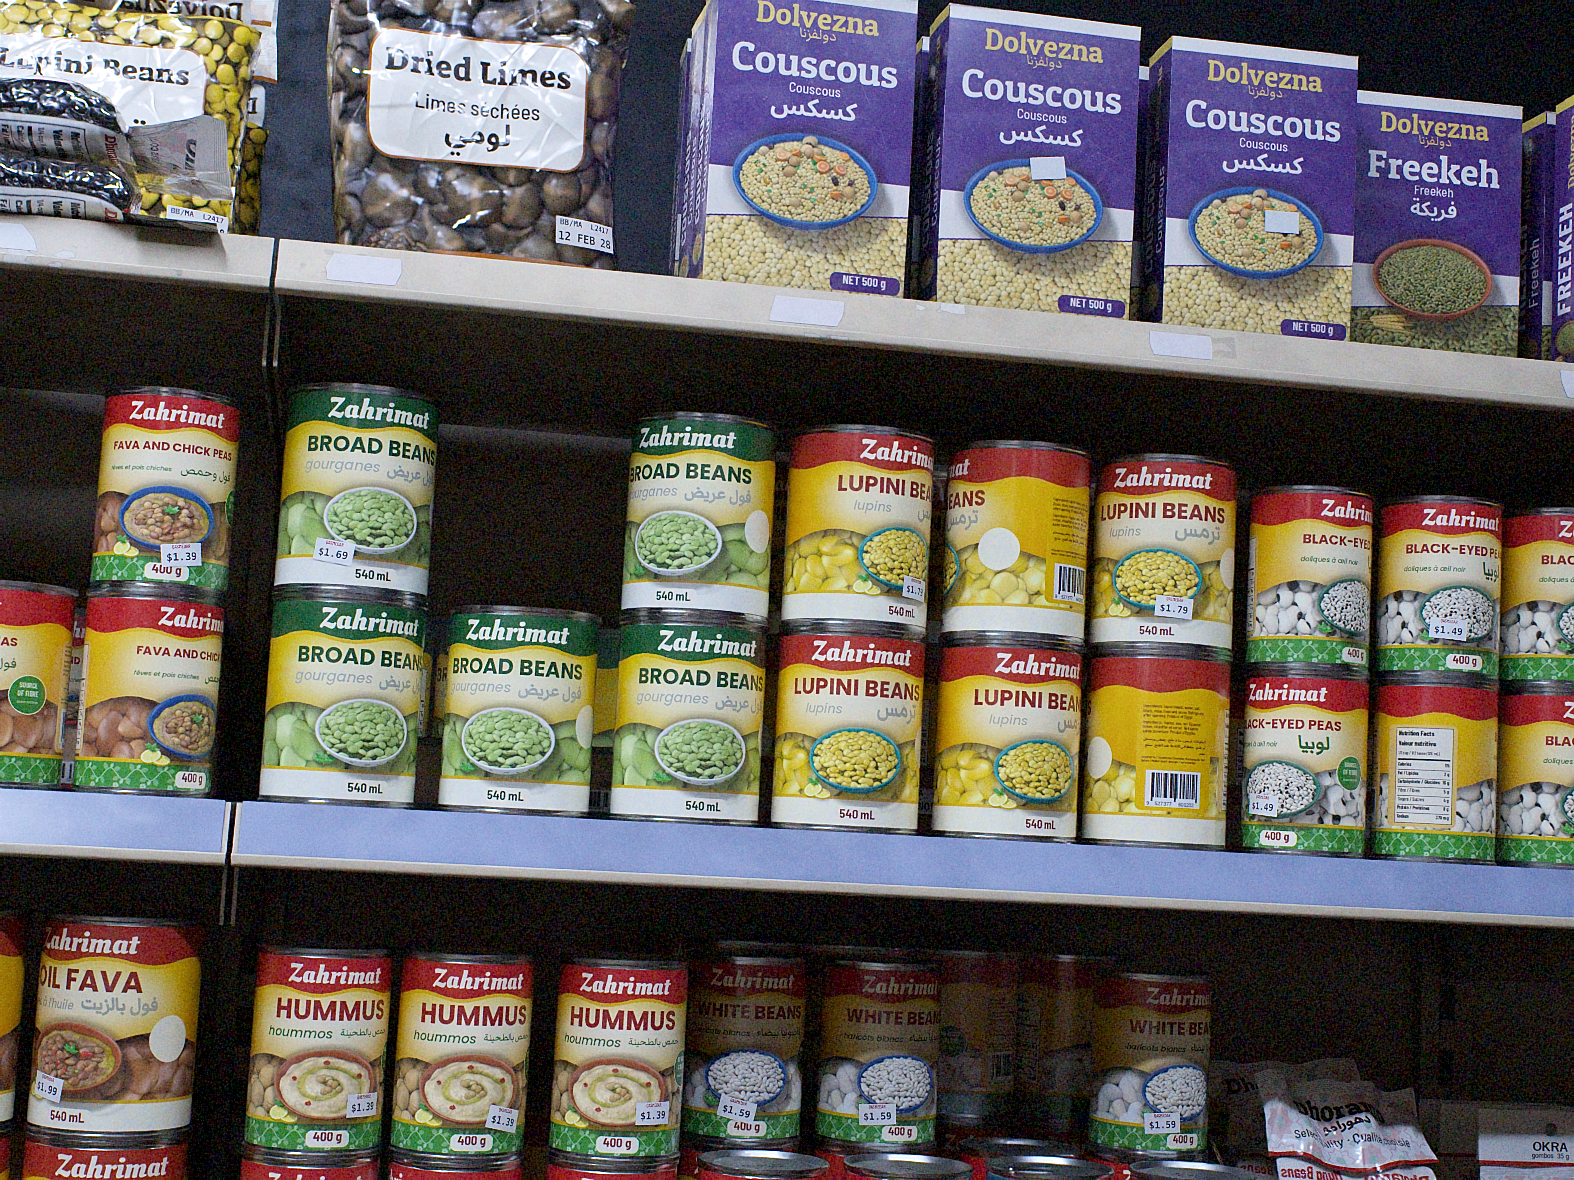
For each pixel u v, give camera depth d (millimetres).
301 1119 1211
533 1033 1676
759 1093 1344
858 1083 1357
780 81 1312
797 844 1262
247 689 1649
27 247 1206
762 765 1439
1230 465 1362
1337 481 1738
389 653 1255
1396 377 1347
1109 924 1766
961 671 1329
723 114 1303
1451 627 1363
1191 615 1338
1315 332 1370
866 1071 1356
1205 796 1333
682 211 1388
